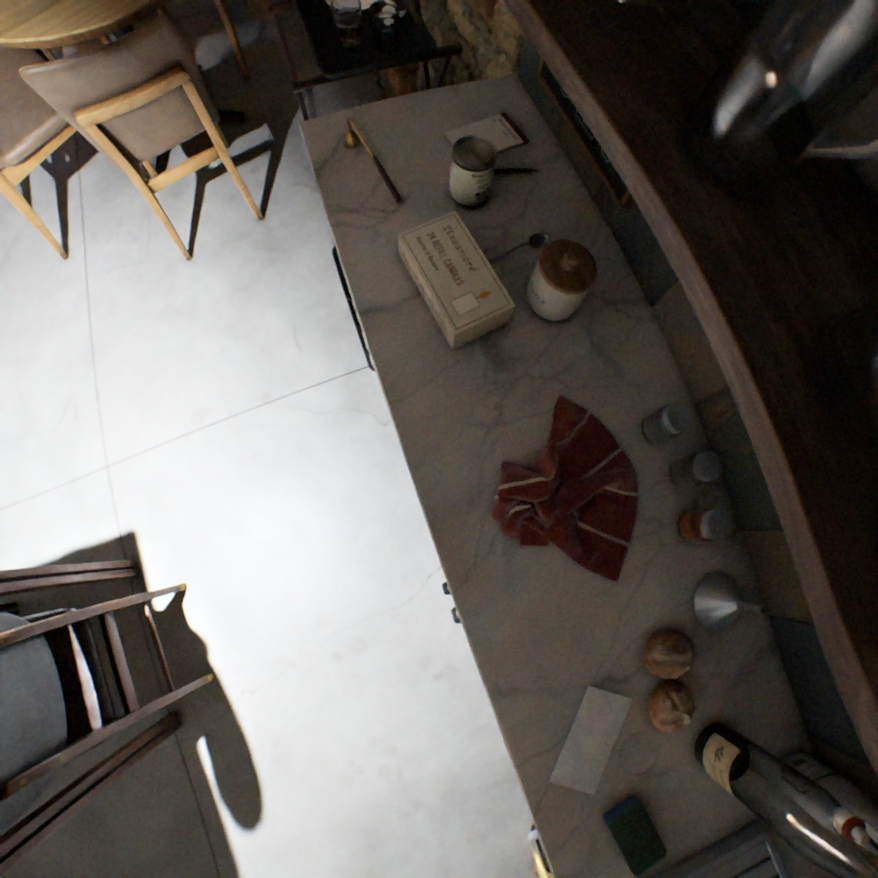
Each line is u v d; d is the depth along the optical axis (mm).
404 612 1490
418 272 686
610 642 640
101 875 1253
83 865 1257
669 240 328
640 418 712
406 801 1352
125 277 1703
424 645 1470
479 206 774
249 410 1609
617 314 748
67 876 1249
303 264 1732
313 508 1547
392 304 734
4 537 1465
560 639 639
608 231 783
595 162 714
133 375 1617
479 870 1306
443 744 1401
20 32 1041
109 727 924
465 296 676
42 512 1492
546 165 809
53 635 992
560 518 638
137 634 1425
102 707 971
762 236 319
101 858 1263
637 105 341
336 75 978
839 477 280
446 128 819
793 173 336
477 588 651
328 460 1582
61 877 1248
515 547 665
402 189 783
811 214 328
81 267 1708
